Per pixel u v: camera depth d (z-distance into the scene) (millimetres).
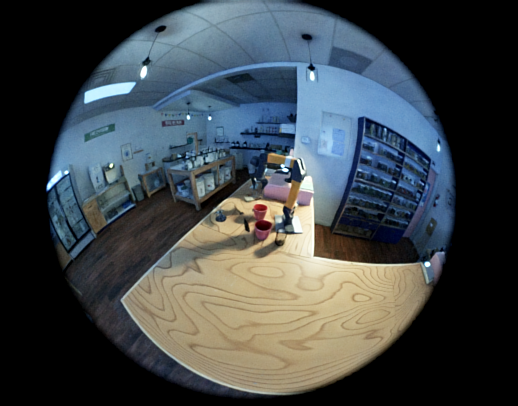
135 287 343
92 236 1123
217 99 3071
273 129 4147
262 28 399
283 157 702
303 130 1698
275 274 547
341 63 708
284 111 3889
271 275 543
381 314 166
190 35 357
